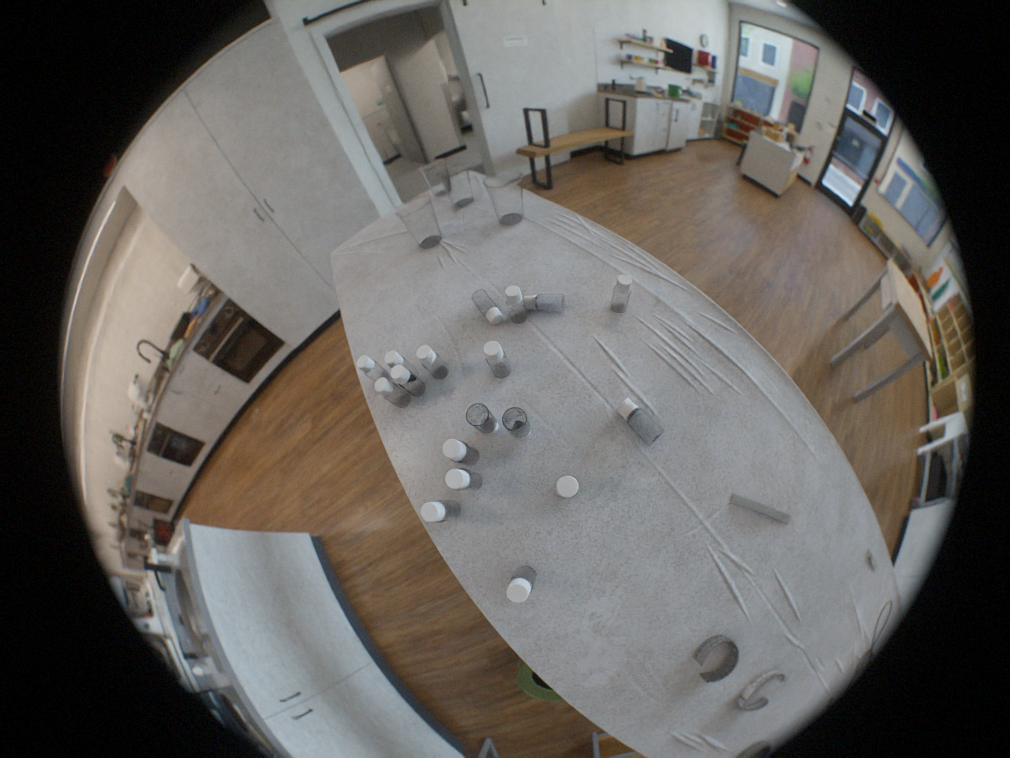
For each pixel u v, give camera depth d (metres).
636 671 0.208
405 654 0.730
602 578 0.308
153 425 0.749
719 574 0.260
